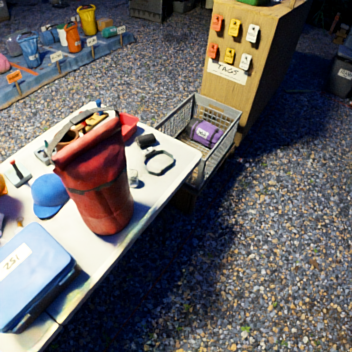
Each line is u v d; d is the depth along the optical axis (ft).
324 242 5.666
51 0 17.487
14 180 3.123
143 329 4.238
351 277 5.082
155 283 4.801
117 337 4.104
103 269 2.587
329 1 23.322
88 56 10.586
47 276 2.080
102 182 2.143
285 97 9.957
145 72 10.268
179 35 13.688
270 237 5.702
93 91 9.141
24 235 2.311
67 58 9.929
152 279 4.901
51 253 2.226
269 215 6.086
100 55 11.079
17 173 3.050
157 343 4.100
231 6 4.293
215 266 5.157
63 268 2.164
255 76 5.021
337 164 7.546
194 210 6.032
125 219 2.771
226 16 4.481
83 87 9.282
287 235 5.735
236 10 4.296
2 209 2.928
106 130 2.137
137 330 4.218
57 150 3.055
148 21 15.188
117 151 2.222
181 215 5.917
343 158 7.774
